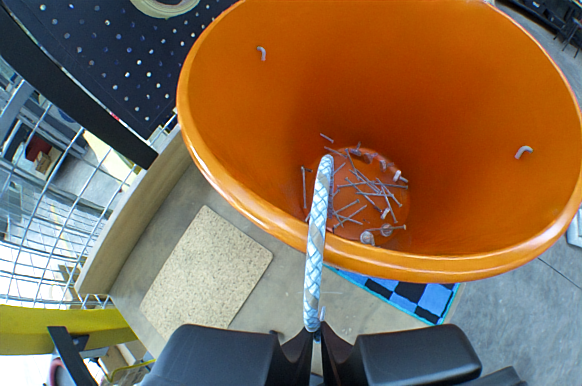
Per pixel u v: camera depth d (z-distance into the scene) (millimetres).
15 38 78
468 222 130
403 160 328
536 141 96
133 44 215
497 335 817
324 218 58
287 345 76
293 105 255
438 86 203
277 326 292
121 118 256
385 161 341
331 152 381
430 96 220
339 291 299
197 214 378
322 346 100
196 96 106
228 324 299
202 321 305
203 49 119
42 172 1680
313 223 57
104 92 215
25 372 946
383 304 282
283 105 240
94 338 322
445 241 121
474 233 102
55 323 243
